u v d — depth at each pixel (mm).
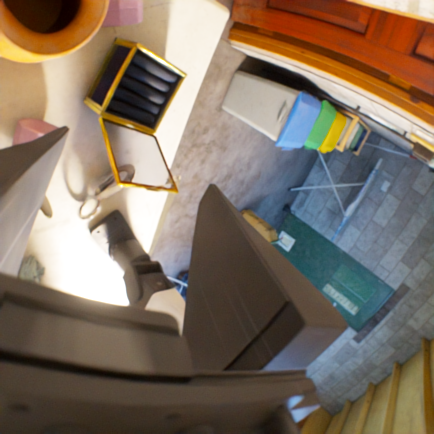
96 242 516
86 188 428
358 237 3678
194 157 1950
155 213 636
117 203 500
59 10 236
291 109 1489
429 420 1971
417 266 3175
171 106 457
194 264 115
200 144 1913
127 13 253
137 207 547
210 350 89
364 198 3553
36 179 71
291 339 65
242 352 78
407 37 835
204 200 124
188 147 1843
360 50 1000
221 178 2370
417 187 3069
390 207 3338
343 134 2405
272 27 1240
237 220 100
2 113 264
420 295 3169
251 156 2515
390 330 3475
